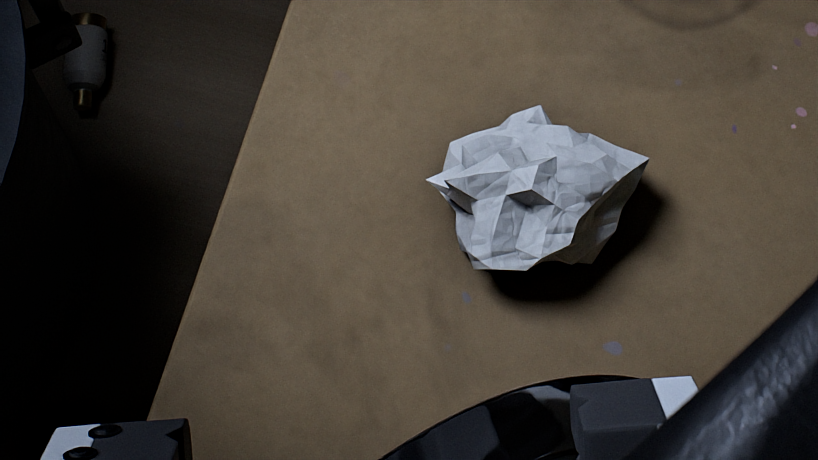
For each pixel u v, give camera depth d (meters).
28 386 0.863
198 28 0.993
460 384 0.528
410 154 0.555
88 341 0.923
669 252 0.549
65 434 0.206
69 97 0.972
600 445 0.200
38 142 0.779
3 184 0.687
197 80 0.981
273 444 0.518
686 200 0.555
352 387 0.526
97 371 0.917
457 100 0.563
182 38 0.990
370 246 0.542
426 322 0.535
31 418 0.907
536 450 0.223
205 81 0.981
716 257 0.549
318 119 0.557
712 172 0.560
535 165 0.516
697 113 0.567
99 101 0.973
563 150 0.525
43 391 0.889
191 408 0.520
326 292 0.536
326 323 0.533
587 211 0.524
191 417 0.519
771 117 0.568
